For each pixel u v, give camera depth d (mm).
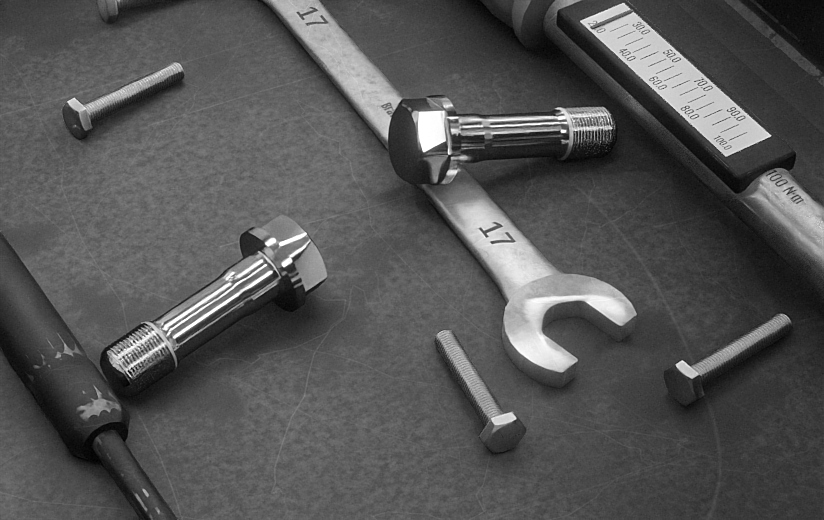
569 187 676
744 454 604
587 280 640
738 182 635
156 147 697
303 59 721
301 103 707
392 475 605
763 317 636
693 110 653
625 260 654
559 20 689
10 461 616
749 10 723
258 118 704
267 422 620
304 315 646
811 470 599
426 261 658
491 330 639
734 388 619
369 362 633
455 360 624
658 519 591
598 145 674
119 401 611
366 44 725
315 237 667
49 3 747
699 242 657
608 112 676
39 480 611
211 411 624
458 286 651
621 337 632
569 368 620
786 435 607
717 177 646
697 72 664
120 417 606
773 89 700
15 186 689
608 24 681
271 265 633
